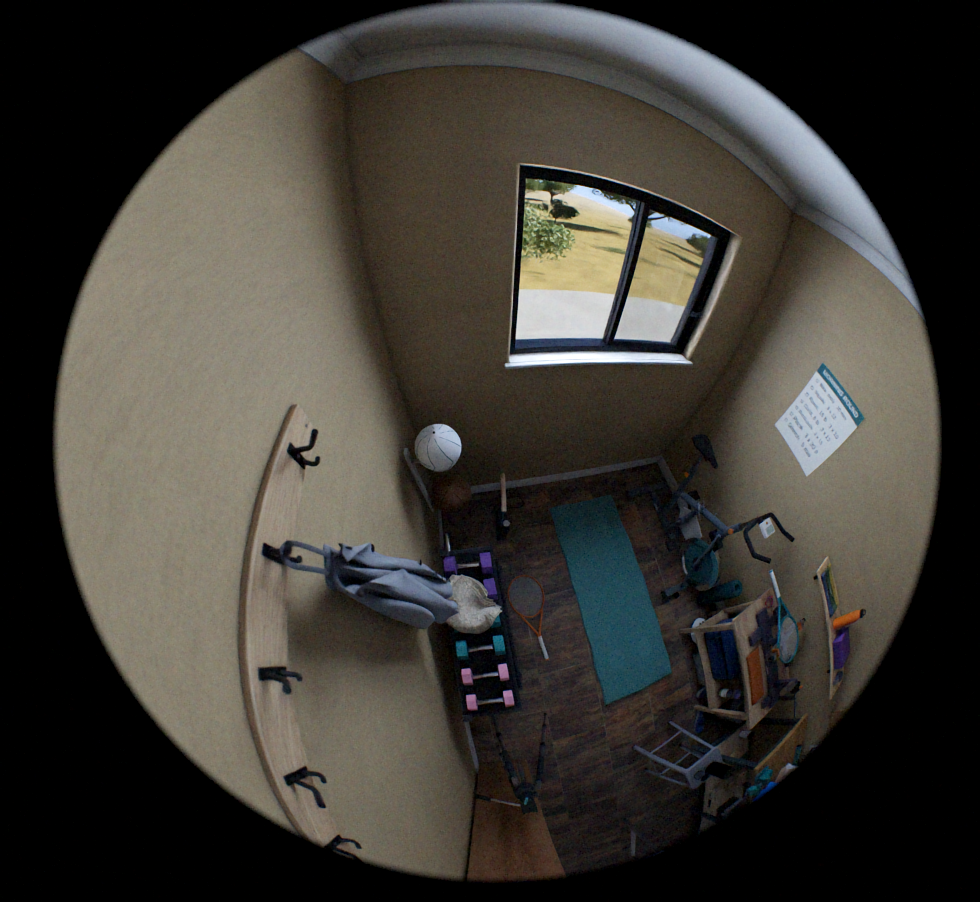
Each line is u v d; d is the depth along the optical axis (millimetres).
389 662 525
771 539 1087
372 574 388
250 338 257
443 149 468
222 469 204
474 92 295
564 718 1113
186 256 95
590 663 1379
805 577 722
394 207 602
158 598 62
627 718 1042
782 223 504
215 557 163
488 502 2197
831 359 577
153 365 94
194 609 103
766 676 563
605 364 1291
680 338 1332
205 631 104
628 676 1271
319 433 472
